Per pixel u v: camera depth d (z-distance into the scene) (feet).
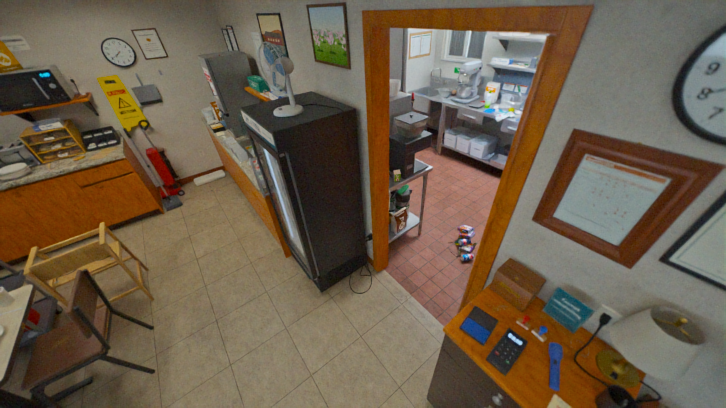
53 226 9.574
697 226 2.303
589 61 2.461
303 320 7.389
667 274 2.648
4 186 8.352
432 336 6.875
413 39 13.306
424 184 8.388
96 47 9.631
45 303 7.576
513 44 11.452
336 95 6.237
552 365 3.173
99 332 5.423
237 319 7.505
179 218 11.320
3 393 5.342
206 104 12.529
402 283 8.203
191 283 8.576
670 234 2.506
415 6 3.652
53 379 5.182
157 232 10.660
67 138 10.033
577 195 2.972
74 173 9.253
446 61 14.307
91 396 6.146
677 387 2.996
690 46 1.979
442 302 7.629
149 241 10.258
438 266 8.658
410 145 7.020
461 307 5.933
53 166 9.156
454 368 4.017
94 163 9.397
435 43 14.370
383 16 4.111
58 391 6.261
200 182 13.307
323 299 7.886
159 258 9.520
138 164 11.488
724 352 2.545
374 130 5.580
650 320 2.576
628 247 2.722
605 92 2.461
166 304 7.999
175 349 6.916
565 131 2.843
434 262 8.797
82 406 5.996
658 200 2.412
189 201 12.303
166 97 11.508
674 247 2.482
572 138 2.749
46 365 5.310
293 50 7.028
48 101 8.644
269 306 7.785
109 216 10.460
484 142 13.267
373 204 6.898
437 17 3.418
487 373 3.283
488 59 12.532
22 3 8.287
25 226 9.126
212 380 6.295
